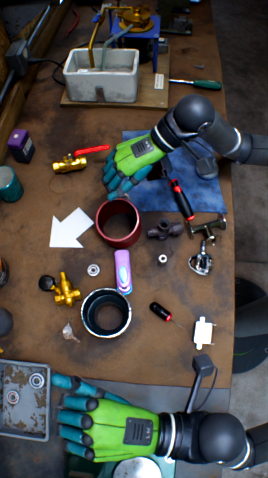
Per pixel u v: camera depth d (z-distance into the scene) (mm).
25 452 651
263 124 2112
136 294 791
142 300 786
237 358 1527
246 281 1668
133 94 952
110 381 718
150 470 596
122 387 712
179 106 503
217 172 884
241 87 2250
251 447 539
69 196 890
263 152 712
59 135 969
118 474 593
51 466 640
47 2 709
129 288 767
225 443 318
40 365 698
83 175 913
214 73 1072
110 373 724
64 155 940
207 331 728
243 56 2405
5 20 761
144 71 1048
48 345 748
